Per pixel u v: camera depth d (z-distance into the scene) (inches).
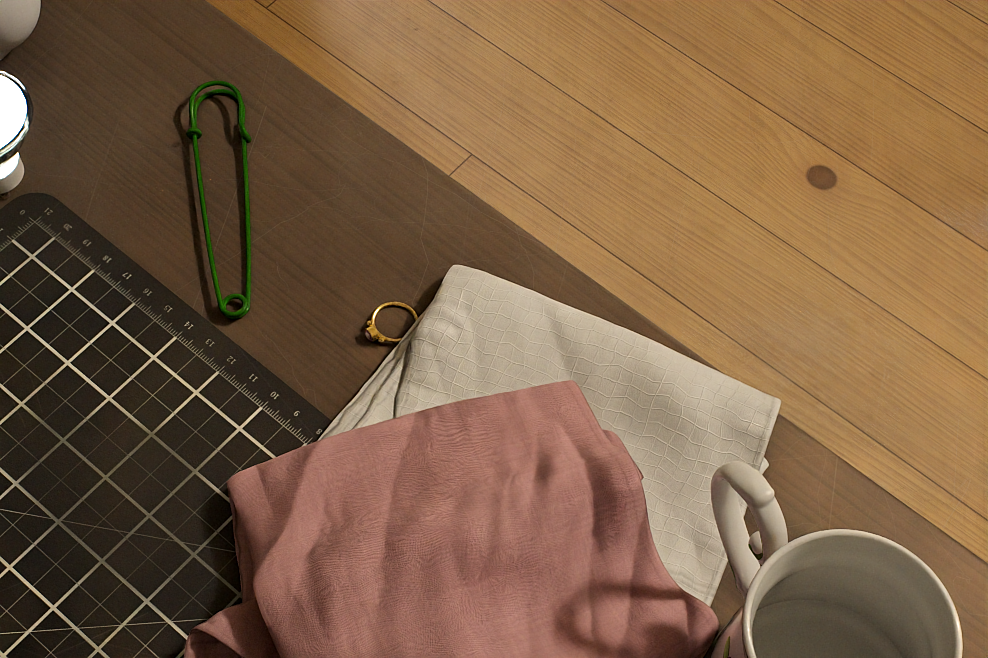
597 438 25.56
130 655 24.81
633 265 66.25
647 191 68.01
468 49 71.64
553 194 67.93
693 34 72.09
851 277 66.00
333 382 27.22
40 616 25.11
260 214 28.84
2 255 28.29
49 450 26.48
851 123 69.74
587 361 26.84
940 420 62.87
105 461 26.38
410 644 23.75
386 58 71.39
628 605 24.71
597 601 24.72
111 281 28.04
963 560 25.71
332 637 23.82
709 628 24.11
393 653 23.68
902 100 70.35
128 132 29.70
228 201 28.97
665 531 25.56
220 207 28.91
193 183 29.16
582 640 24.17
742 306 65.32
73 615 25.12
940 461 62.02
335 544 24.38
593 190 68.03
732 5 72.90
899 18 72.56
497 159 68.78
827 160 68.80
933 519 60.87
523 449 25.48
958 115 69.96
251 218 28.80
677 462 26.11
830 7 72.86
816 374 63.83
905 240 66.87
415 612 24.01
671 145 69.16
